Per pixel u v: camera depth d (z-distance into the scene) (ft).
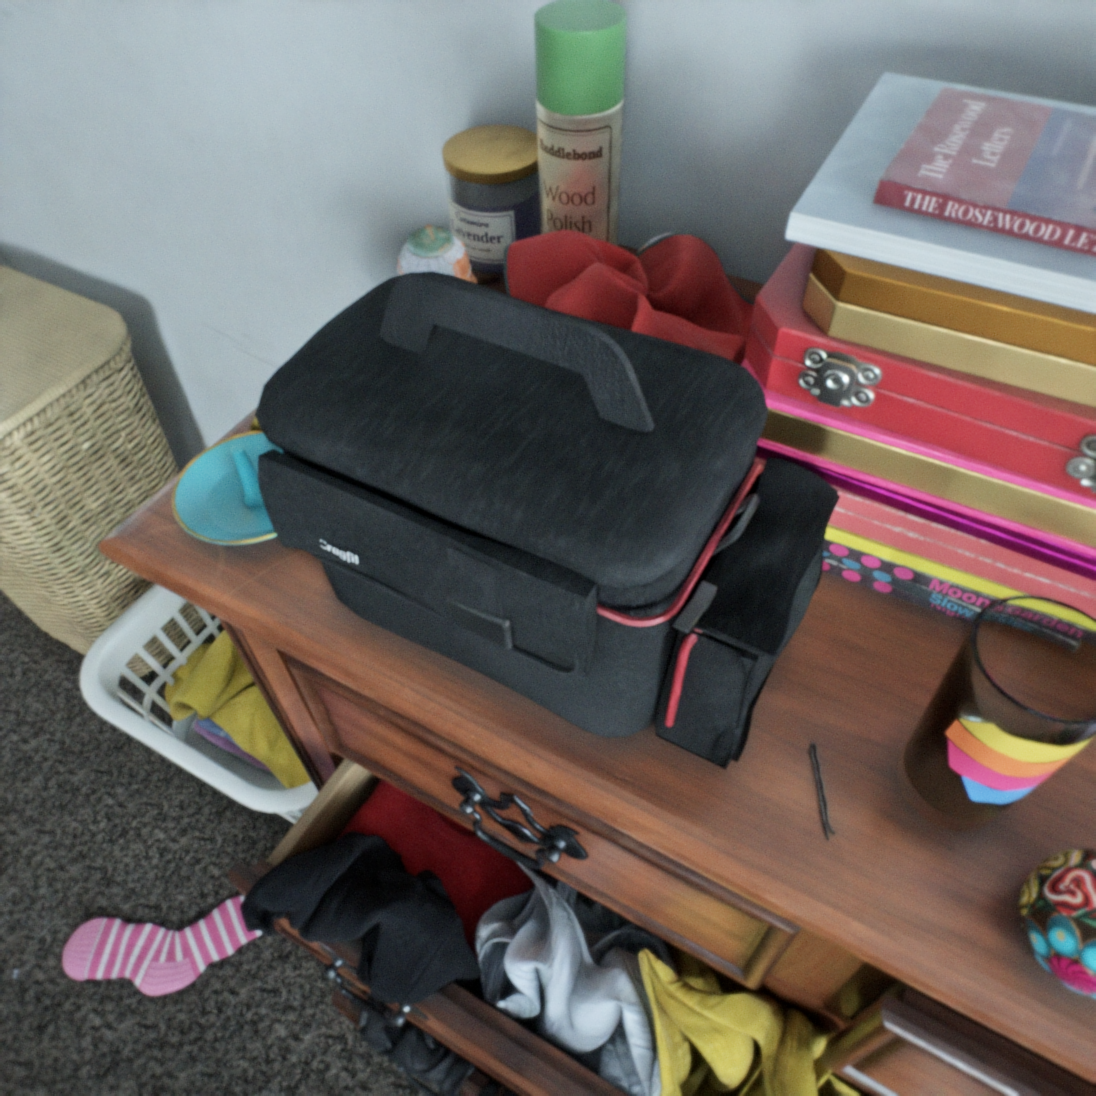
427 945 1.928
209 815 4.373
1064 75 1.685
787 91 1.965
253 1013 3.783
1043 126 1.324
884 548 1.512
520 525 1.080
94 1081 3.632
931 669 1.503
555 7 1.802
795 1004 1.843
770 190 2.148
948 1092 1.459
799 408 1.405
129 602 4.492
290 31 2.552
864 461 1.411
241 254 3.436
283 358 3.811
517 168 2.097
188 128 3.076
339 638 1.578
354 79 2.556
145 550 1.731
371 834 2.306
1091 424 1.184
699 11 1.941
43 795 4.467
